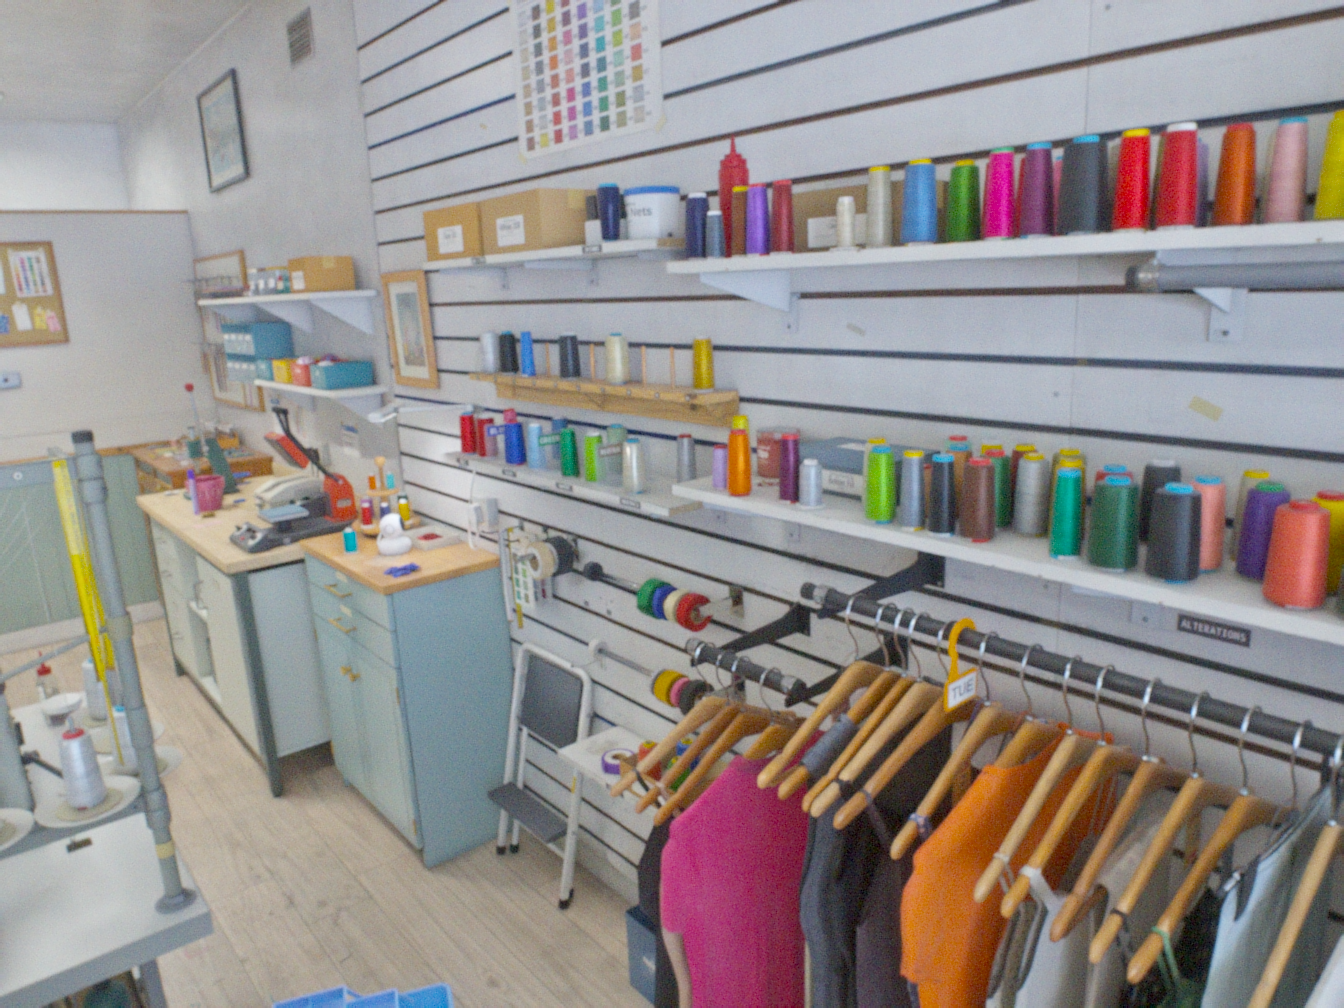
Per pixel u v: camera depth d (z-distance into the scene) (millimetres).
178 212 4788
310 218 3489
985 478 1211
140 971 1367
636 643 2290
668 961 1713
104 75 4544
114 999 1727
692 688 1952
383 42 2737
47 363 4523
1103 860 985
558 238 1952
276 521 3336
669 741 1613
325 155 3271
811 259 1342
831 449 1537
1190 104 1128
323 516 3352
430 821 2717
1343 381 1059
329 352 3588
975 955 1152
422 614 2597
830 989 1366
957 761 1154
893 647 1644
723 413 1856
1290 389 1104
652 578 2032
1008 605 1462
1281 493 1004
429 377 2855
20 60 4167
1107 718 1367
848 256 1291
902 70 1428
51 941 1308
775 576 1862
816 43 1543
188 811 3092
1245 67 1075
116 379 4731
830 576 1746
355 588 2697
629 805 2458
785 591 1848
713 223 1504
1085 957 1136
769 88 1639
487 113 2367
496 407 2611
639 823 2437
